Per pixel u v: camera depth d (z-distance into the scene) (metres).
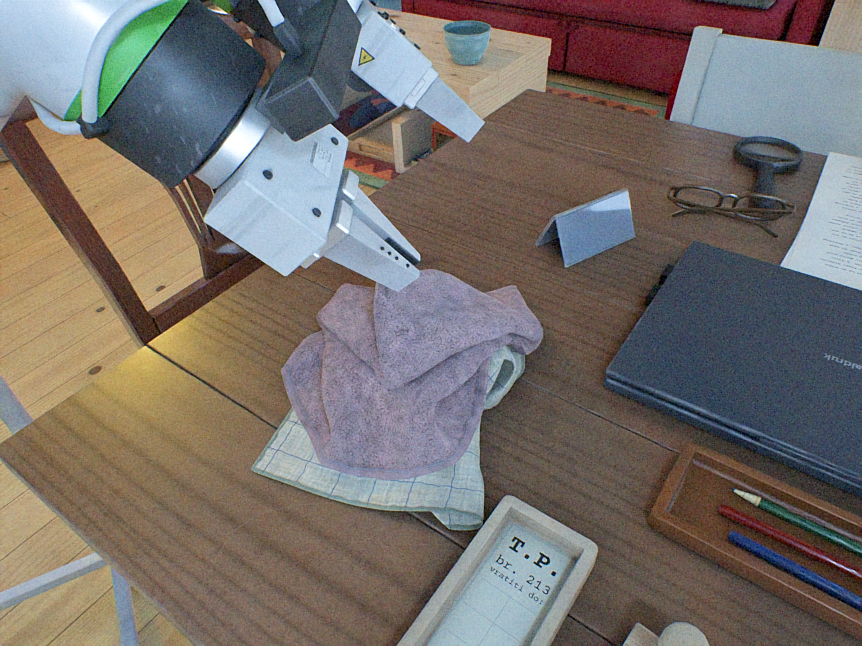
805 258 0.646
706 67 0.918
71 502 0.472
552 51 2.978
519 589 0.403
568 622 0.394
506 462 0.486
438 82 0.512
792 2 2.477
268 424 0.523
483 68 2.086
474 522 0.447
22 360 1.681
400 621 0.398
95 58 0.299
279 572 0.425
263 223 0.368
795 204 0.749
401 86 0.482
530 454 0.491
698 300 0.586
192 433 0.518
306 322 0.618
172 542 0.445
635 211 0.749
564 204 0.767
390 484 0.468
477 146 0.891
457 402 0.495
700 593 0.405
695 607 0.398
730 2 2.430
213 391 0.553
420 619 0.377
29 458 0.505
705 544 0.414
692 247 0.650
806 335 0.546
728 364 0.523
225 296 0.653
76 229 0.813
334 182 0.417
